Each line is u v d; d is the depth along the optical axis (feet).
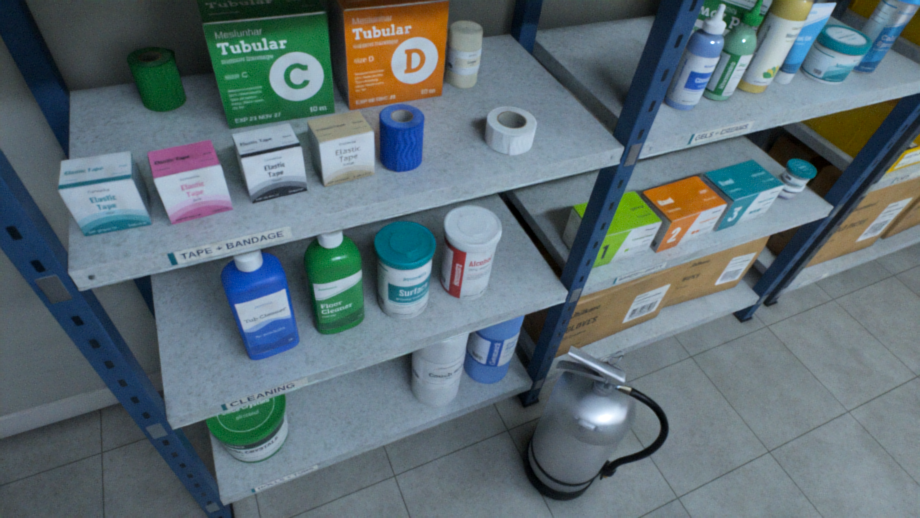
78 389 4.515
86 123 2.679
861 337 6.015
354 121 2.459
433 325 3.566
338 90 3.064
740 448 5.013
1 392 4.194
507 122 2.887
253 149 2.265
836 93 3.536
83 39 2.748
